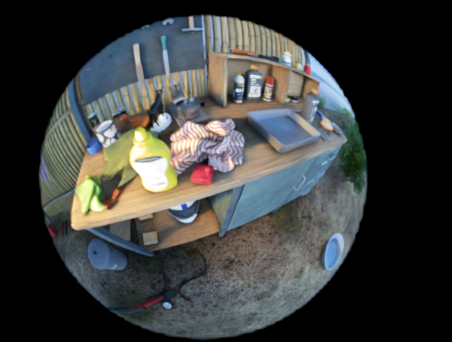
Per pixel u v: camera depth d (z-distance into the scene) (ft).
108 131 1.508
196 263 3.166
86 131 2.174
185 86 2.536
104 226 3.715
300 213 3.767
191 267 3.101
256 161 1.465
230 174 1.373
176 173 1.398
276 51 2.048
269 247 3.275
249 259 3.141
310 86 2.417
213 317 2.124
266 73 2.334
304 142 1.557
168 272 3.003
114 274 2.771
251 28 1.380
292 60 2.243
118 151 1.586
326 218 3.476
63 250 2.658
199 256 3.281
